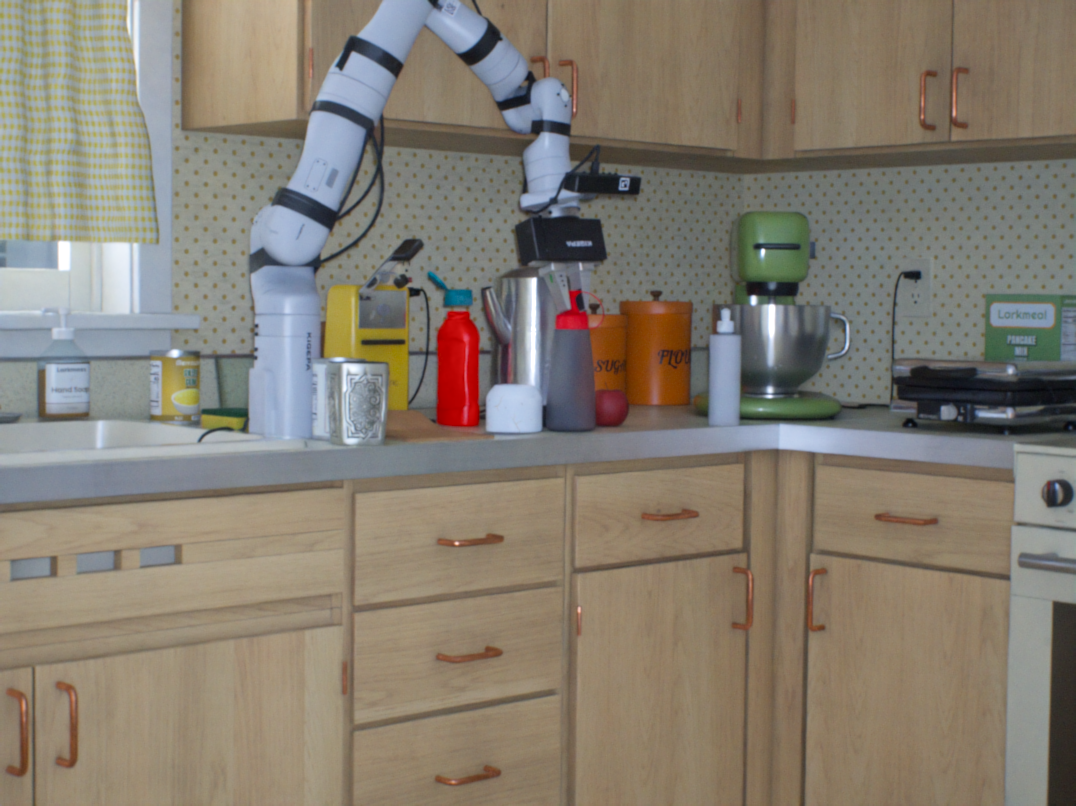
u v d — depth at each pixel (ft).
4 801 7.270
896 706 9.747
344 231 10.769
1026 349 11.083
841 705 10.004
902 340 12.138
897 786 9.757
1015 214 11.511
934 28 10.599
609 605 9.450
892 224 12.169
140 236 9.734
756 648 10.244
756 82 11.540
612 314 11.667
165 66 9.867
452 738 8.829
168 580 7.716
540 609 9.170
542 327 9.707
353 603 8.413
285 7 9.302
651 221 12.456
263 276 8.848
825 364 12.591
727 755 10.111
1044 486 8.866
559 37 10.334
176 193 10.014
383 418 8.426
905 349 12.123
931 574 9.568
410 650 8.632
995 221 11.614
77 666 7.454
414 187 11.097
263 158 10.374
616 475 9.478
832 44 11.115
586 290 9.479
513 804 9.112
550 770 9.268
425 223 11.166
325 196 8.700
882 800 9.828
